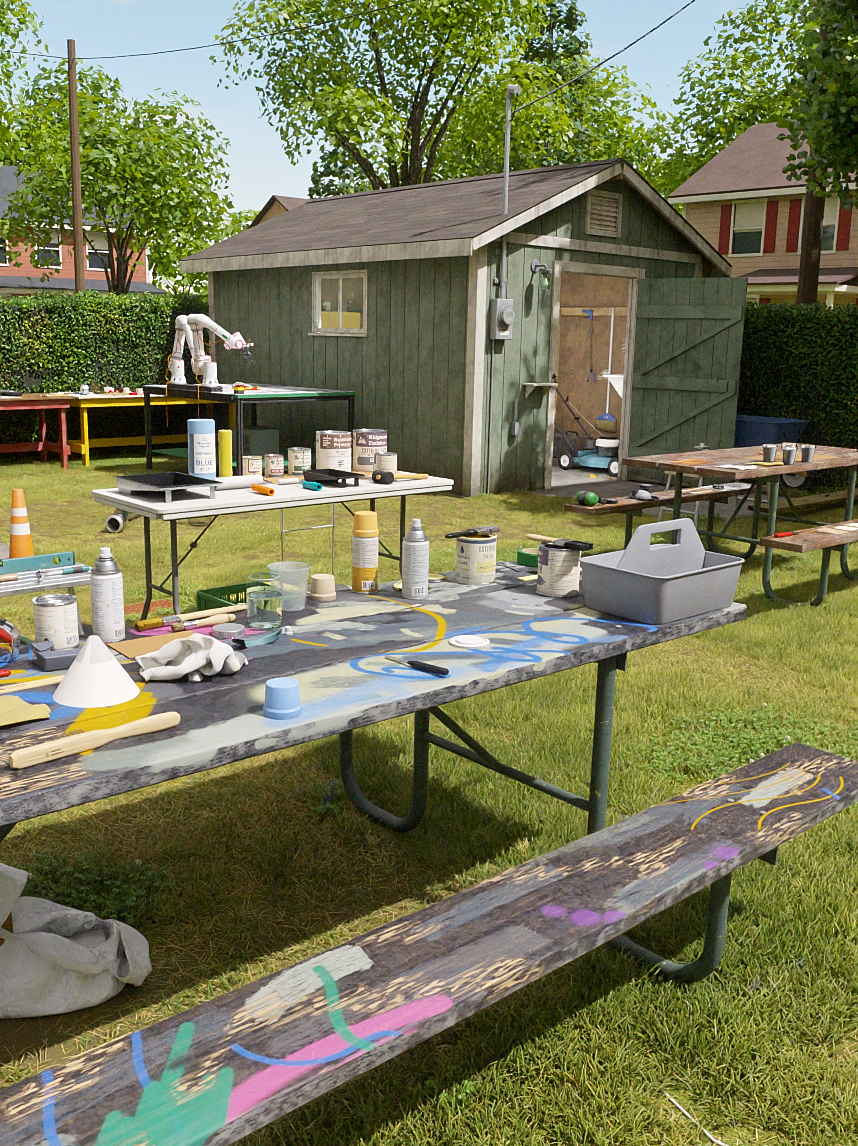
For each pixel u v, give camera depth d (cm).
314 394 968.6
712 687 425.1
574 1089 201.4
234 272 1174.0
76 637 215.8
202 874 272.1
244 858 288.8
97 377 1153.4
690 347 1004.0
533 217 898.5
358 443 511.4
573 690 414.9
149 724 169.9
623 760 358.3
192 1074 137.4
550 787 256.4
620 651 232.4
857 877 274.1
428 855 289.7
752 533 683.6
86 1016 219.5
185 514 405.8
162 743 167.1
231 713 181.0
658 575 257.3
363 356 1024.4
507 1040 210.2
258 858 284.6
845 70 919.5
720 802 223.5
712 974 236.4
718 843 205.1
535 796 324.6
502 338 916.7
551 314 962.8
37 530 750.9
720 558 265.9
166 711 181.2
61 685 185.8
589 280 1194.3
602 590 251.8
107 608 218.0
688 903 263.6
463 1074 200.2
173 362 992.2
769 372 1060.7
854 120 919.3
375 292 998.2
